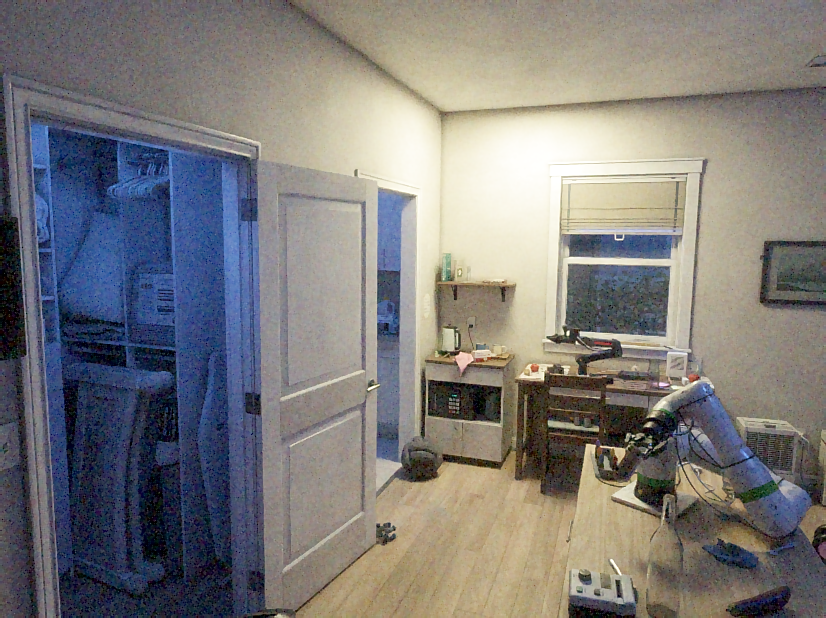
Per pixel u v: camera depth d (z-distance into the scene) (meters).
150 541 3.094
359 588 2.835
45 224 2.663
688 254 4.120
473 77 3.625
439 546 3.230
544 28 2.771
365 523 3.132
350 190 2.813
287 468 2.539
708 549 1.831
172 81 1.882
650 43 2.965
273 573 2.492
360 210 2.915
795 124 3.836
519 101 4.241
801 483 4.025
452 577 2.937
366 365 3.040
